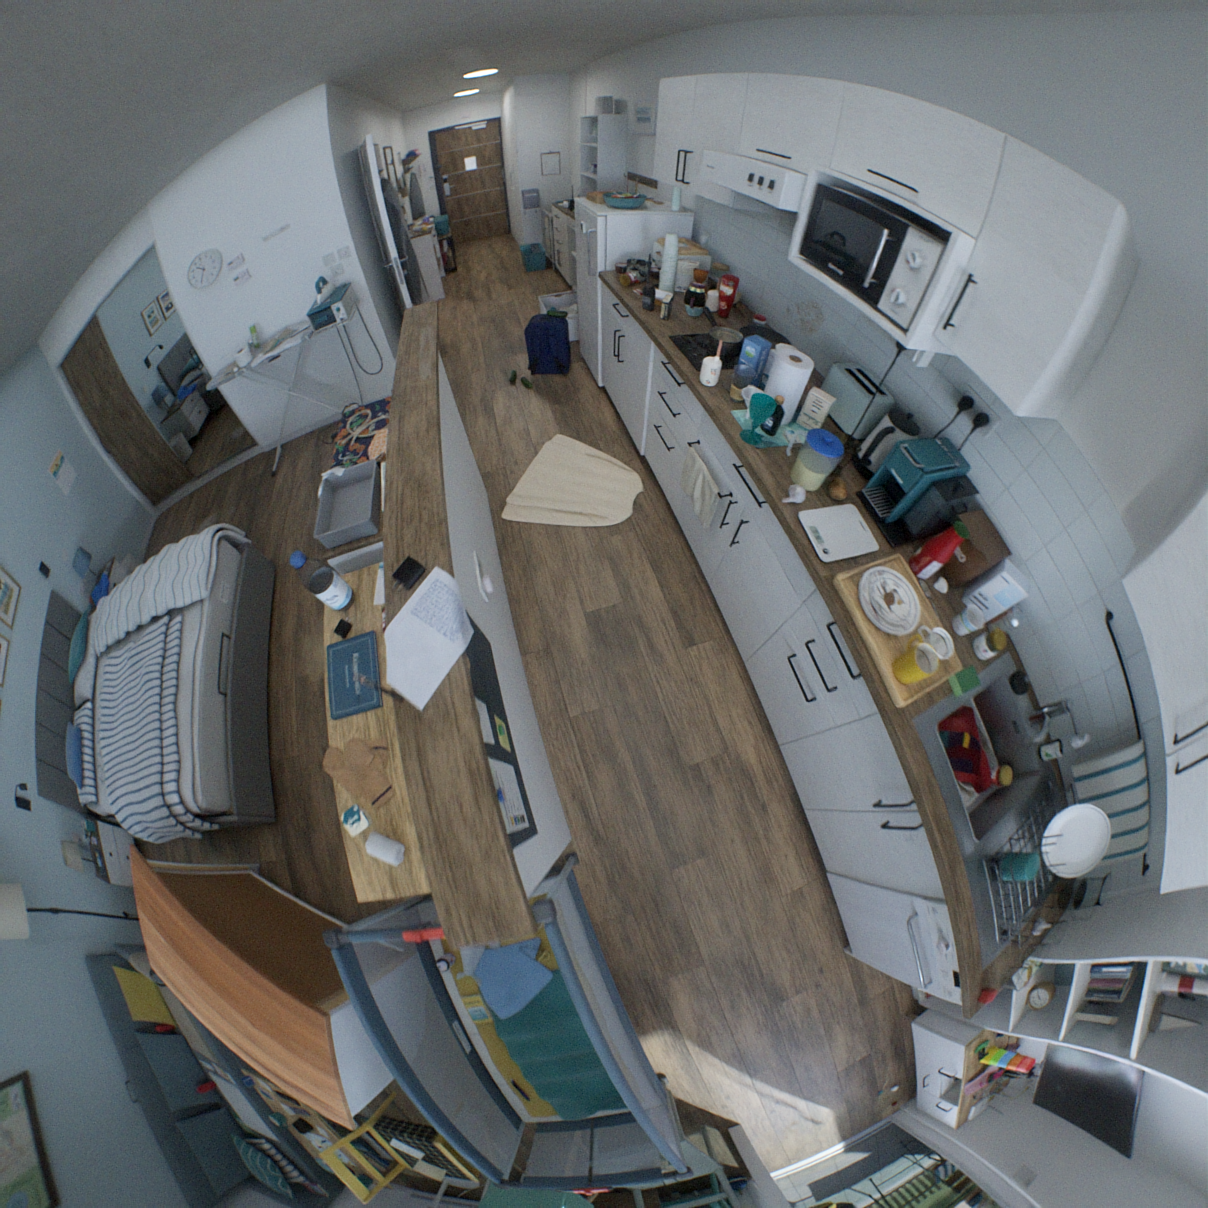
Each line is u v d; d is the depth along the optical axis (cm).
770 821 150.9
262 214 94.7
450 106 231.7
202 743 106.8
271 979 48.9
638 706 172.0
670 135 105.7
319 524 106.2
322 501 109.7
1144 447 32.4
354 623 103.3
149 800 79.5
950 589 98.9
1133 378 27.4
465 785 52.2
